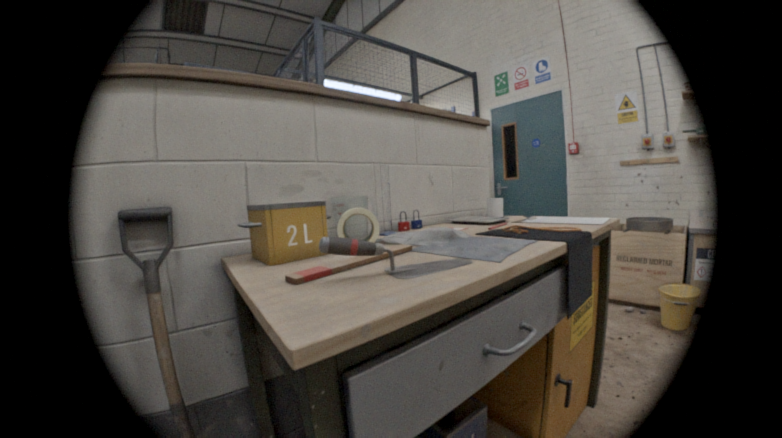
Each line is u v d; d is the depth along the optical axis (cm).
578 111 269.7
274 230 62.5
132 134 61.4
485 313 48.0
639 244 196.8
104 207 58.0
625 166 241.7
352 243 46.1
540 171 309.2
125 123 60.1
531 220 115.7
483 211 150.6
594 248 102.1
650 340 153.7
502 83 332.9
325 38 687.9
